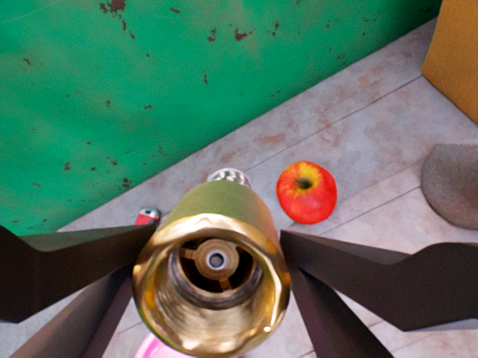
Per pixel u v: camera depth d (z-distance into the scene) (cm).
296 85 36.8
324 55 34.2
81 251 5.3
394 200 29.1
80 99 27.0
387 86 34.2
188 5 23.5
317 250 7.2
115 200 42.5
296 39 30.6
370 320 25.7
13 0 19.1
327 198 26.4
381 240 28.0
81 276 5.4
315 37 31.4
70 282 5.0
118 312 7.2
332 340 6.3
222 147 39.6
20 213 37.4
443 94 31.6
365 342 6.4
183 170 40.3
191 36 25.9
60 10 20.5
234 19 26.1
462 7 24.1
